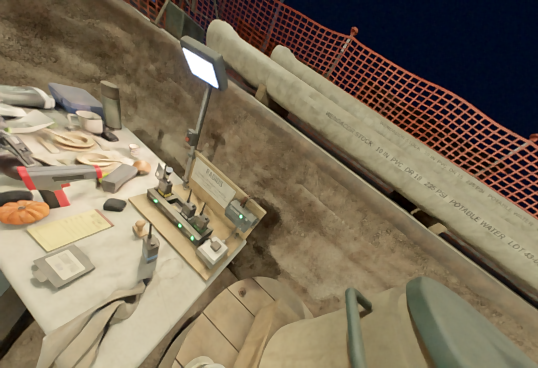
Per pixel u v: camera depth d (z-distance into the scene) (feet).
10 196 1.400
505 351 0.573
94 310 1.174
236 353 1.620
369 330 0.699
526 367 0.568
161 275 1.665
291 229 4.289
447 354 0.459
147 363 2.501
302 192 4.023
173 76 4.596
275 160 3.987
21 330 2.140
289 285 4.261
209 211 2.642
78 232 1.539
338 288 4.037
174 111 5.010
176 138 4.990
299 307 2.419
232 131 4.235
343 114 3.869
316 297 4.106
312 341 0.953
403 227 3.206
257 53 4.313
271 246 4.396
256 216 2.214
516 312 2.849
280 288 2.485
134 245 1.733
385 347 0.603
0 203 1.362
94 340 1.103
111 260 1.535
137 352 1.217
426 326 0.540
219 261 2.081
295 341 1.085
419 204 3.868
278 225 4.378
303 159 3.697
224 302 1.907
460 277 3.070
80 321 1.118
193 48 1.363
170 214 2.071
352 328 0.624
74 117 2.620
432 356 0.483
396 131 4.641
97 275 1.407
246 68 4.488
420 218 4.243
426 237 3.110
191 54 1.410
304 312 2.402
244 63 4.443
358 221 3.628
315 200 3.913
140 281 1.522
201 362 1.432
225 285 4.042
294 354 0.996
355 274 3.981
